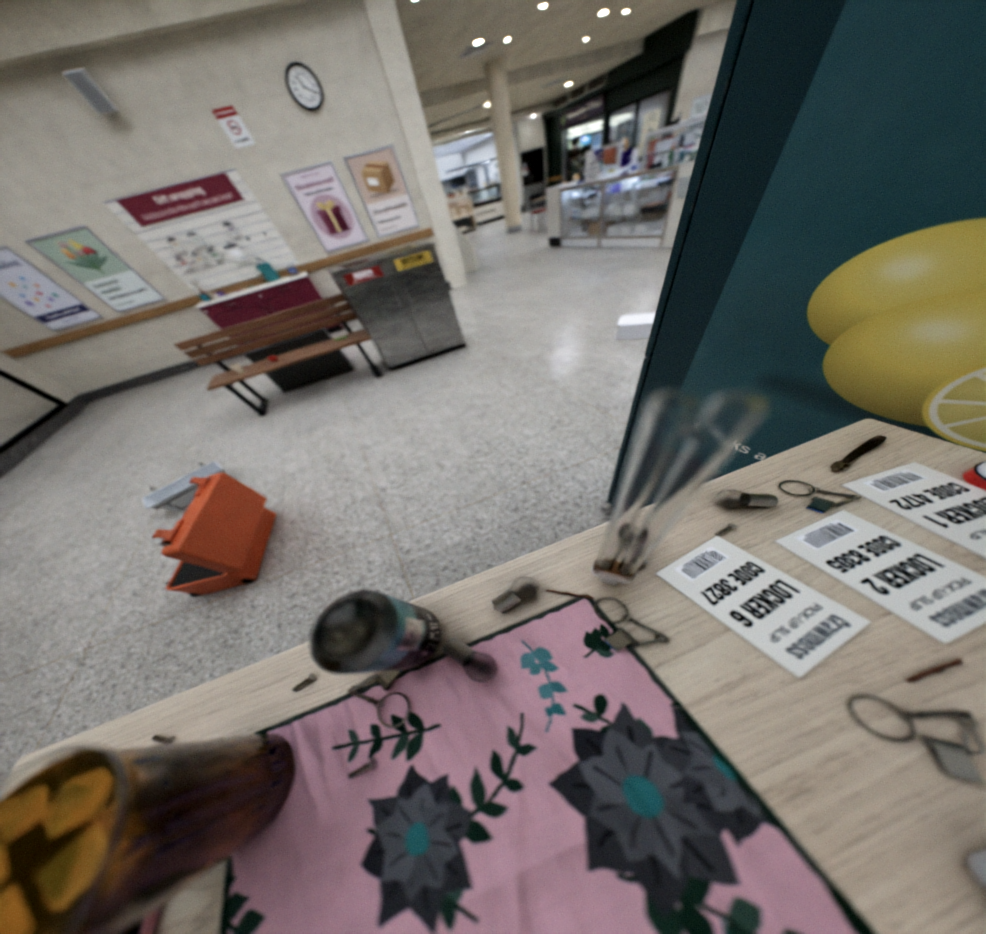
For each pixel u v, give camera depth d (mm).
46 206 3186
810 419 456
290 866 178
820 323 385
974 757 157
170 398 3899
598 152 4790
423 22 4478
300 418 2658
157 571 1627
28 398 3831
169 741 238
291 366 3034
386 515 1581
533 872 159
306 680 248
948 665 182
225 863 185
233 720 241
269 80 3059
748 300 438
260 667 268
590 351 2454
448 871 165
